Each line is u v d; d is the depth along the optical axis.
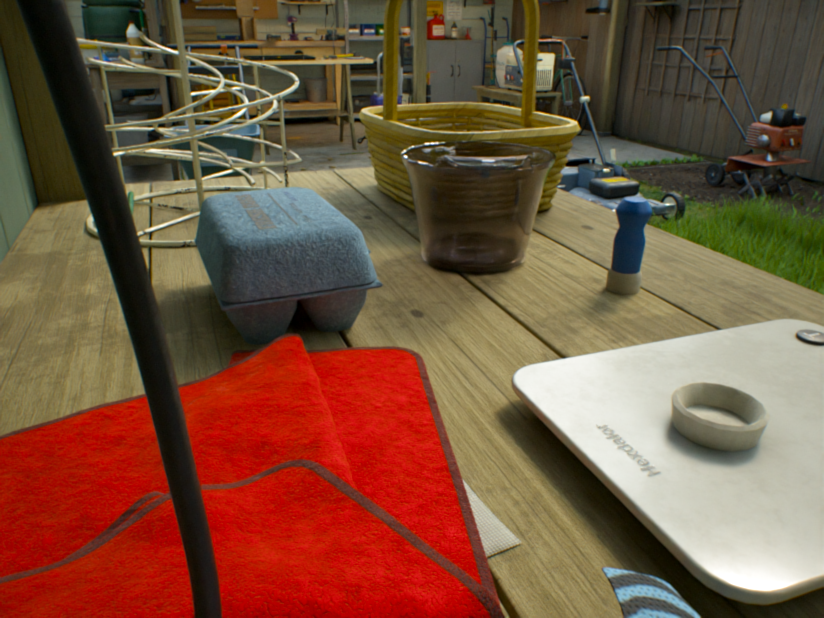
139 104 5.403
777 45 4.823
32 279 0.532
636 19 6.189
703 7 5.388
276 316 0.411
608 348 0.419
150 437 0.320
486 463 0.309
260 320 0.407
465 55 7.766
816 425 0.307
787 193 4.455
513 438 0.328
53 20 0.096
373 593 0.210
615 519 0.274
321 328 0.439
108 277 0.536
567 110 7.368
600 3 6.275
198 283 0.524
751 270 0.553
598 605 0.233
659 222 3.795
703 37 5.440
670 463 0.280
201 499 0.144
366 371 0.384
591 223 0.685
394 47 0.684
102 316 0.464
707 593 0.238
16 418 0.344
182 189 0.803
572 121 0.705
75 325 0.450
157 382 0.127
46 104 0.728
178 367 0.395
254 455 0.300
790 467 0.277
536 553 0.256
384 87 0.703
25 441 0.321
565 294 0.503
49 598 0.215
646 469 0.276
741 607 0.233
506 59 6.589
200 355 0.410
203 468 0.290
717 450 0.288
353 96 7.719
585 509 0.279
